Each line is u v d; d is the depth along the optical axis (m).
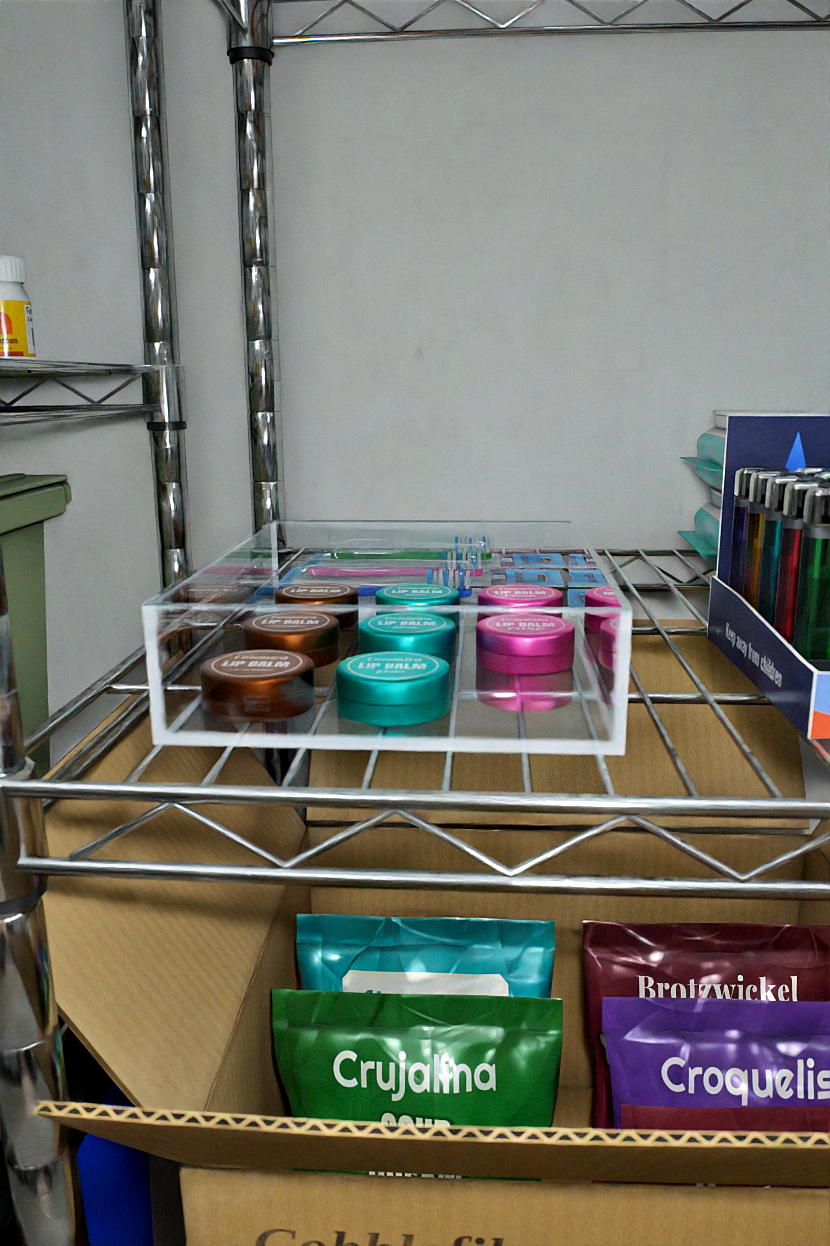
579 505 0.714
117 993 0.384
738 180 0.650
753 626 0.388
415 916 0.660
